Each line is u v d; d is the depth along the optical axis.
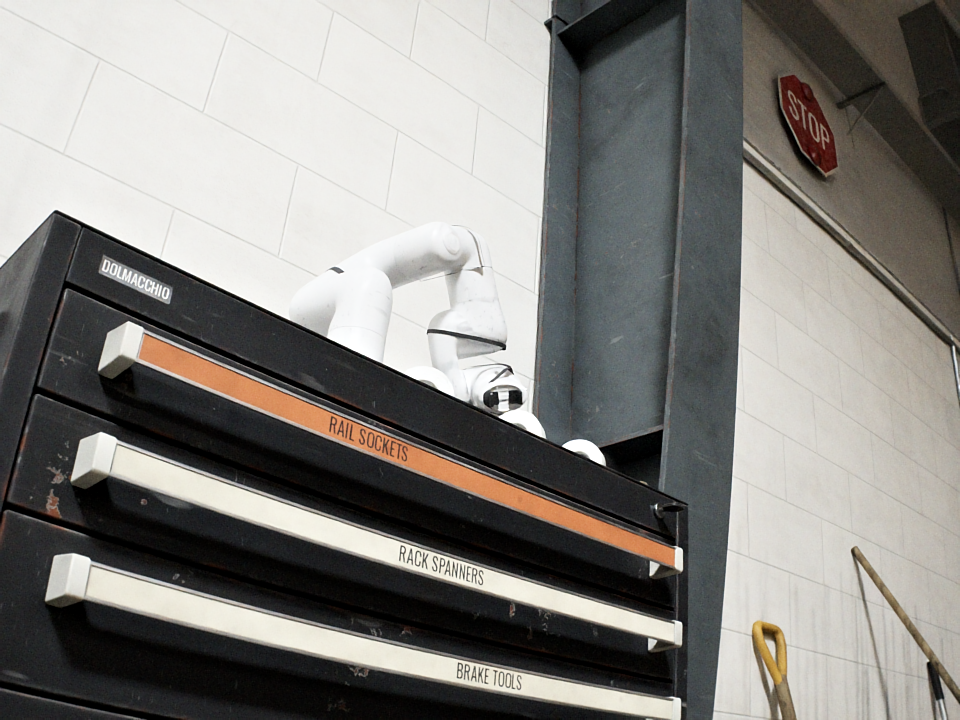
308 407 0.836
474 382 1.490
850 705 2.542
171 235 1.489
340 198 1.765
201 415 0.801
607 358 1.955
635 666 1.121
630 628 1.070
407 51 2.021
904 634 2.910
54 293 0.730
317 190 1.732
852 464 2.949
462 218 1.984
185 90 1.585
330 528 0.816
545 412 1.922
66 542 0.682
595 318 2.026
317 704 0.799
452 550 0.965
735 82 2.070
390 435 0.894
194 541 0.762
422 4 2.107
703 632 1.599
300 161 1.723
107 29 1.503
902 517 3.130
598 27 2.347
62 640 0.657
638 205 2.053
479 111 2.132
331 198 1.750
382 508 0.916
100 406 0.735
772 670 2.224
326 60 1.843
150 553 0.747
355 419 0.870
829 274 3.245
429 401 1.001
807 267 3.126
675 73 2.119
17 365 0.691
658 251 1.956
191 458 0.783
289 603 0.810
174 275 0.819
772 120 3.653
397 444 0.898
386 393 0.961
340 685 0.822
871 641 2.730
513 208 2.111
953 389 3.900
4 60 1.352
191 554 0.757
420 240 1.470
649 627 1.095
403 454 0.900
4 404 0.675
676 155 2.019
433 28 2.108
